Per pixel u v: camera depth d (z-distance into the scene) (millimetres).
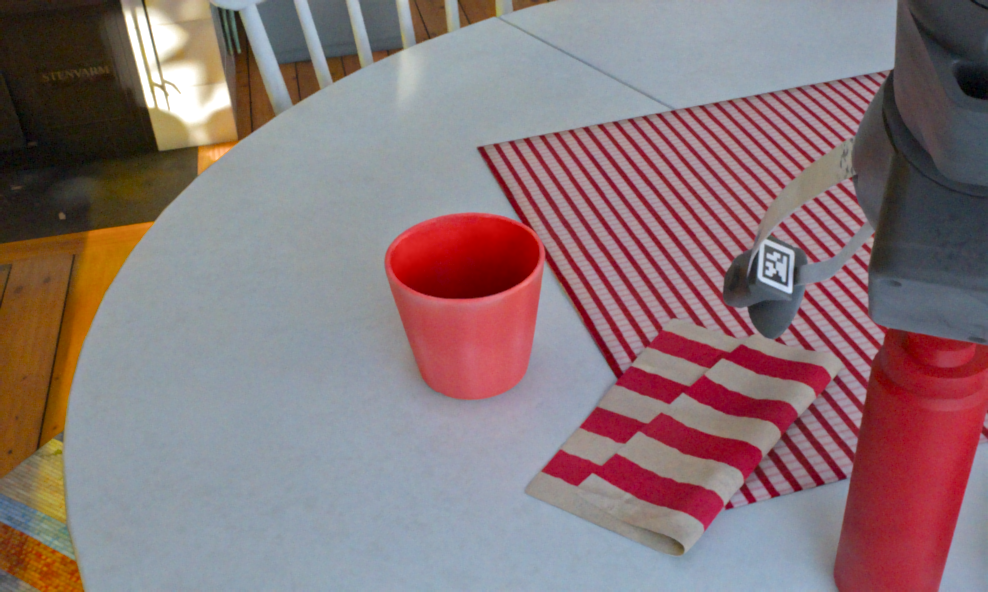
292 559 670
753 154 1028
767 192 974
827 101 1103
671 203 968
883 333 808
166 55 2604
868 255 888
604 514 683
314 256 936
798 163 1011
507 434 747
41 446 1894
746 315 834
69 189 2606
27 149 2670
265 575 661
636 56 1220
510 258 792
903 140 266
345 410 776
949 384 513
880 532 575
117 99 2642
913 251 258
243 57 3171
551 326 840
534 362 807
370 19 3083
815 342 804
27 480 1821
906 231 260
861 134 291
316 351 832
